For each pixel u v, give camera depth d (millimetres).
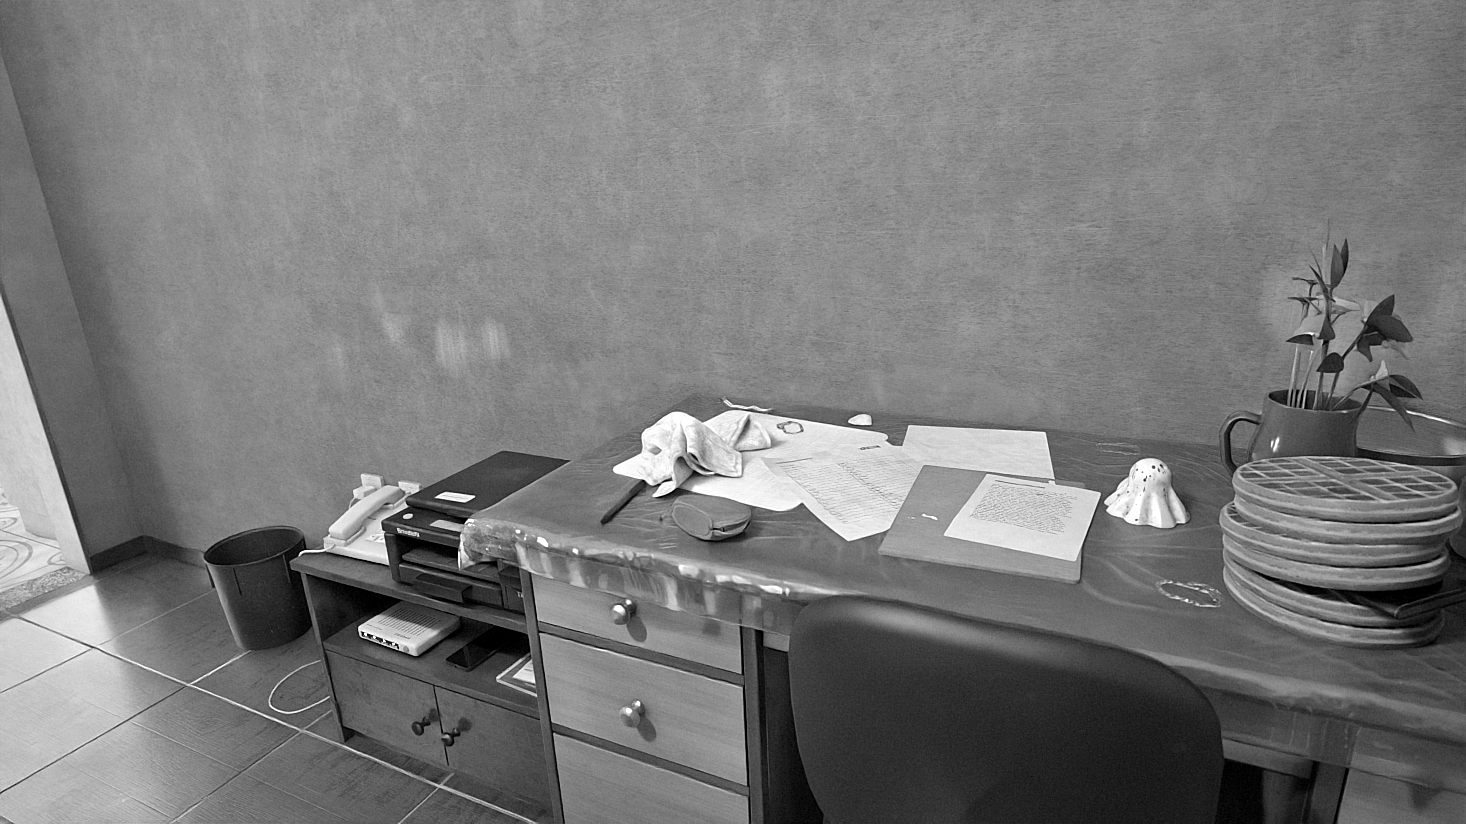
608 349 1683
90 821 1634
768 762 1071
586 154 1569
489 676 1599
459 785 1685
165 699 2008
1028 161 1229
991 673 659
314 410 2176
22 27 2250
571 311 1696
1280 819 865
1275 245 1123
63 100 2265
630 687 1114
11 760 1818
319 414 2171
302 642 2223
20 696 2044
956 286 1332
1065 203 1224
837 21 1292
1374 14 1008
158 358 2434
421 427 2007
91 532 2654
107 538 2698
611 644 1108
